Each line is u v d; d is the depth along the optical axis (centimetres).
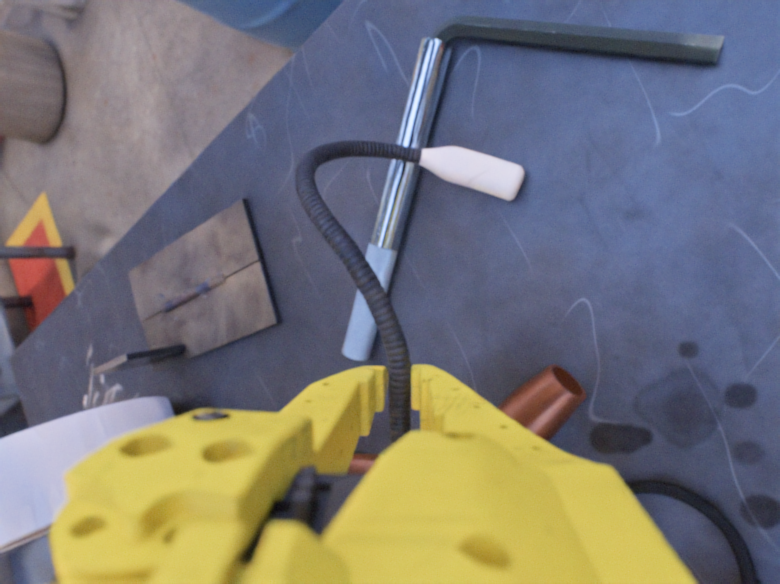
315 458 8.0
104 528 5.0
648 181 16.3
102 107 185.9
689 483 16.4
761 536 15.4
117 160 183.4
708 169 15.4
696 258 15.8
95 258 197.2
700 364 15.9
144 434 5.9
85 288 36.4
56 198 210.2
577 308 17.8
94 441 23.6
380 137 21.7
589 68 17.0
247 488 5.0
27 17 211.2
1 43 182.2
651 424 16.9
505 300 19.3
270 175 25.5
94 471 5.2
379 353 22.7
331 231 12.5
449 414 9.5
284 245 25.3
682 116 15.7
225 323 27.7
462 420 9.2
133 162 178.0
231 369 28.3
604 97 16.8
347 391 10.8
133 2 170.5
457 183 18.6
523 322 19.0
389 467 5.3
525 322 18.9
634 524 5.5
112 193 186.9
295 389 25.7
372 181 22.1
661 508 16.9
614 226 17.0
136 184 178.1
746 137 14.8
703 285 15.7
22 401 43.8
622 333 17.1
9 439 22.1
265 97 25.2
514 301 19.1
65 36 196.0
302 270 24.8
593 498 6.0
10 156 230.3
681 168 15.8
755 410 15.3
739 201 15.1
